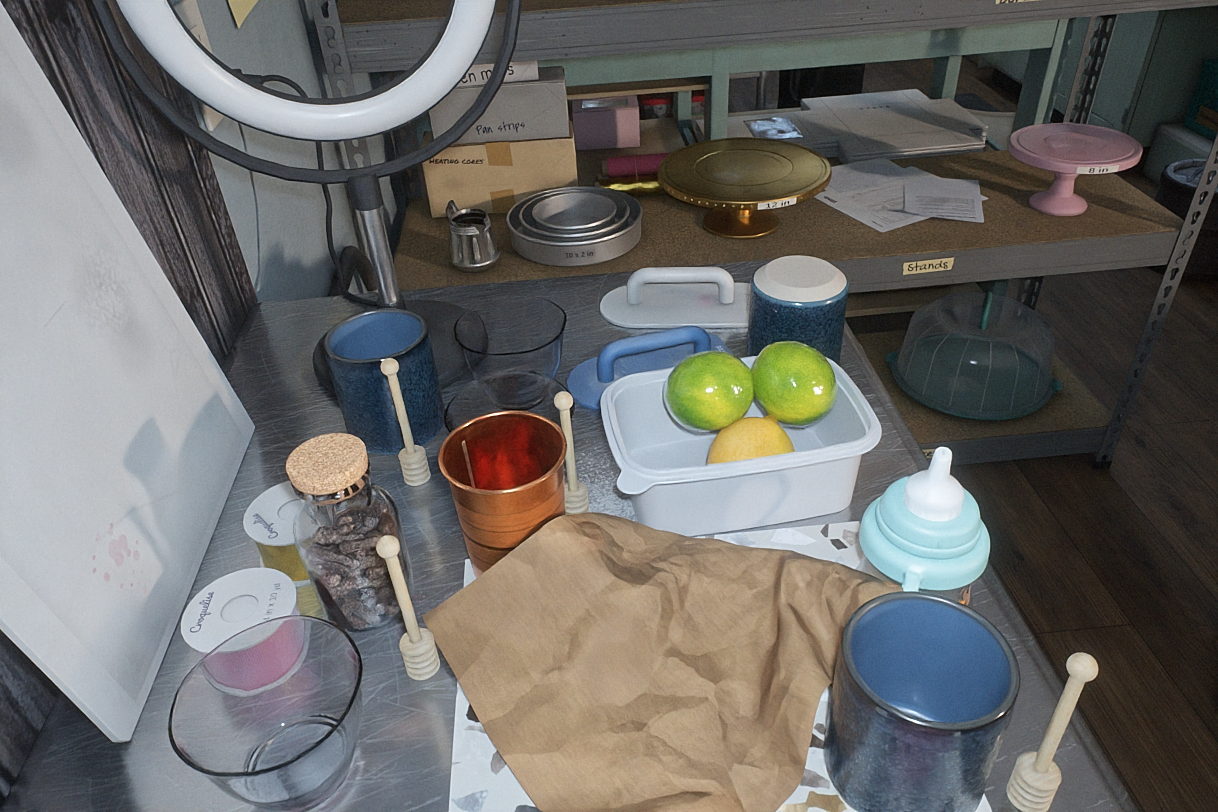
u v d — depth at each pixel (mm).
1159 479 1934
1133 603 1665
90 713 482
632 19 1329
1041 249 1628
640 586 537
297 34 1265
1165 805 1354
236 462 698
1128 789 1377
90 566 505
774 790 457
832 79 3568
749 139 1803
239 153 682
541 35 1331
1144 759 1415
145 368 603
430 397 687
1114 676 1540
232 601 536
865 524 508
